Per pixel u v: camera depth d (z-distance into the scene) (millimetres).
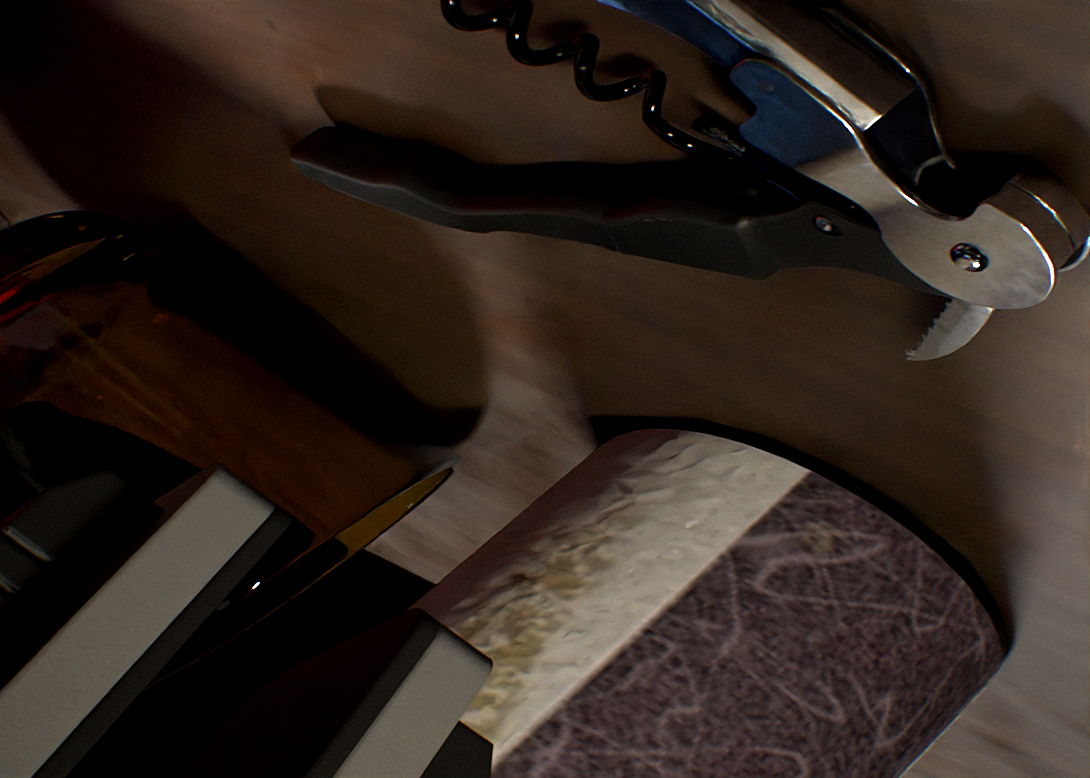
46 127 358
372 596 2879
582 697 264
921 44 204
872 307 250
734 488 286
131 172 352
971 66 202
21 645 121
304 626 3230
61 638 118
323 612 3096
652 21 207
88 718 116
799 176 225
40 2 317
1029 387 244
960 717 334
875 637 278
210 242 356
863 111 202
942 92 209
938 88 209
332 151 284
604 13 232
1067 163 206
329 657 147
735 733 265
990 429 257
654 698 264
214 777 138
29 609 124
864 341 258
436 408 357
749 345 276
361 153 282
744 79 205
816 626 274
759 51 202
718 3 201
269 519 135
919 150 214
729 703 266
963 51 201
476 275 307
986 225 205
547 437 340
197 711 3794
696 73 232
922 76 207
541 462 350
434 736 132
